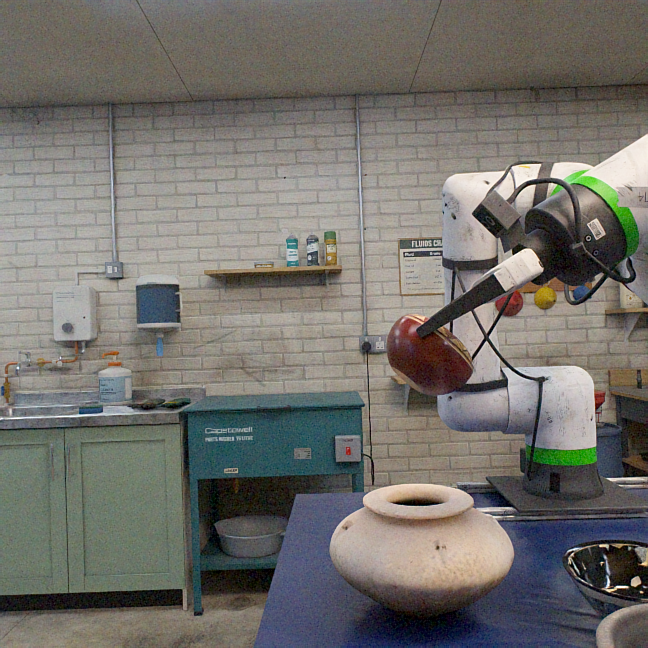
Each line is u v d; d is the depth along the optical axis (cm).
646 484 127.9
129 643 236.9
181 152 325.5
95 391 320.5
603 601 64.6
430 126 325.4
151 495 263.7
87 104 325.4
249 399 288.6
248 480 322.4
